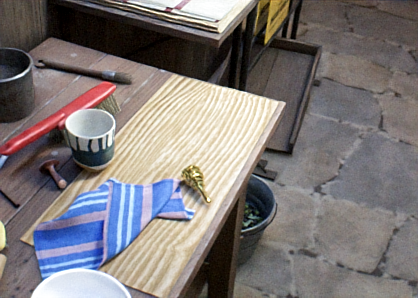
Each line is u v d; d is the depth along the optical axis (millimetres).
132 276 659
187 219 772
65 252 670
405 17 3546
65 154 866
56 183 788
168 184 816
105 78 1085
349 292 1536
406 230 1821
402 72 2887
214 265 1279
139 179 842
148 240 726
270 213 1519
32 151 855
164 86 1102
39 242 675
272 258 1635
